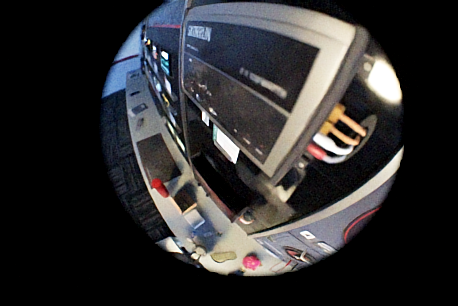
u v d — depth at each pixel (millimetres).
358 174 137
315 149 139
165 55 440
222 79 174
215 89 194
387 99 90
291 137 132
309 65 93
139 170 1429
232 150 305
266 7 98
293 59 100
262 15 105
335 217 180
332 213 170
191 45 201
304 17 82
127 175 1287
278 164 160
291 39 94
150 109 1160
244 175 342
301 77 102
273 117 138
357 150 131
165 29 425
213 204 703
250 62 132
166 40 442
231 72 157
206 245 501
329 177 172
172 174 764
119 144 1560
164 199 627
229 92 173
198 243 497
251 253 516
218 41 152
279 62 110
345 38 69
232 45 139
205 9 152
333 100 91
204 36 168
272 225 352
